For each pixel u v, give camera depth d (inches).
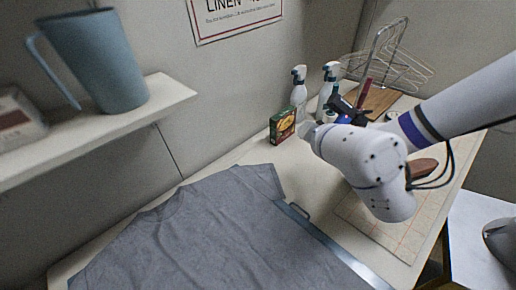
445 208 23.44
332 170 28.92
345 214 23.79
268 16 25.87
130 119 14.02
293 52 32.66
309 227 22.77
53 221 20.40
